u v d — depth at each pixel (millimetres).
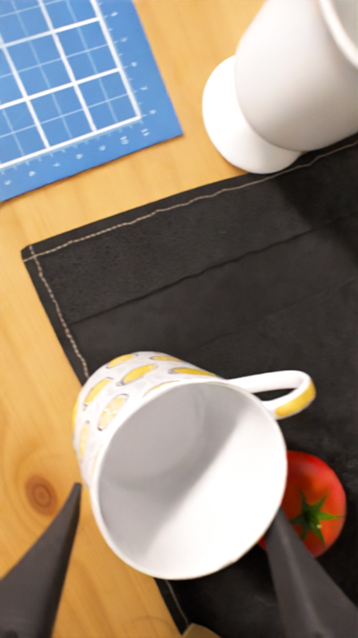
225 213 281
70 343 258
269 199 289
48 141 248
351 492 327
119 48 255
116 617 284
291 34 181
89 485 190
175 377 196
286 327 300
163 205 268
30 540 264
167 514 245
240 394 210
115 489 261
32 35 241
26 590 157
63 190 255
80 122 252
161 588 287
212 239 279
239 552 204
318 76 181
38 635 145
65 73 248
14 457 258
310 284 303
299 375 230
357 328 317
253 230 287
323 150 298
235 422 247
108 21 252
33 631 145
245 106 230
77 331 259
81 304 258
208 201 277
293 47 183
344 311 313
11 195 244
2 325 250
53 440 264
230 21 276
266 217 289
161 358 241
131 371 225
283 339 300
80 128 252
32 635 144
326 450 318
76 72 249
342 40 158
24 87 242
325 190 301
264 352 297
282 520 205
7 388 254
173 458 278
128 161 264
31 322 255
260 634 313
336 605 166
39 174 248
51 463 264
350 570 332
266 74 205
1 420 254
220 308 285
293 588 176
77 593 275
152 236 268
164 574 194
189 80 271
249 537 208
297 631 167
